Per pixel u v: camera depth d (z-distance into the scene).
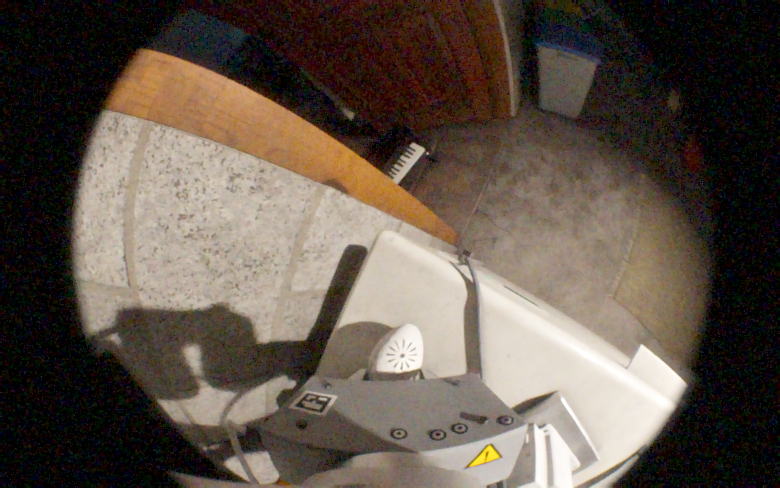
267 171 0.161
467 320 0.165
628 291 0.441
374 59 0.633
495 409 0.067
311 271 0.277
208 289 0.148
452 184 1.053
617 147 0.481
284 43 0.443
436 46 0.514
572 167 0.678
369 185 0.326
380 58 0.617
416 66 0.655
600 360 0.086
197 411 0.131
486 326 0.154
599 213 0.589
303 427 0.057
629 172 0.447
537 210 0.789
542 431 0.082
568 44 0.243
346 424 0.065
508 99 0.721
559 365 0.108
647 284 0.357
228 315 0.180
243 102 0.116
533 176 0.805
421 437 0.056
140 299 0.067
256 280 0.203
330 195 0.243
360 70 0.703
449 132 1.092
